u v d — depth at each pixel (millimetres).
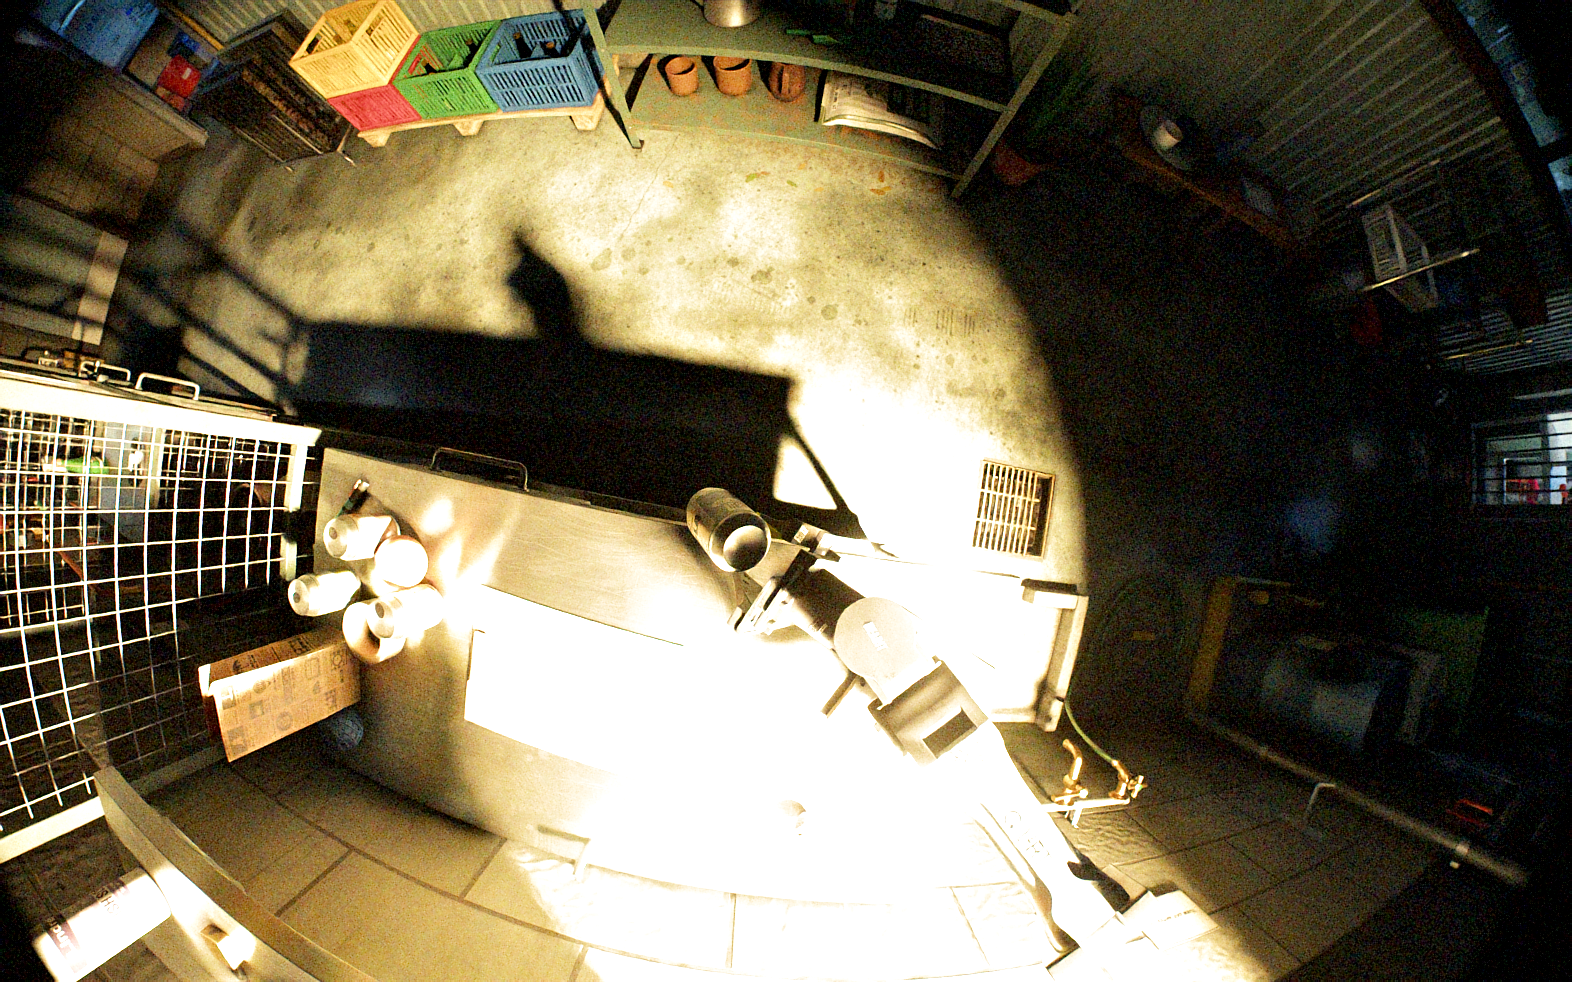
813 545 432
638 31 1023
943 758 304
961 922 548
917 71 1023
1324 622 1318
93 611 381
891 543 1465
